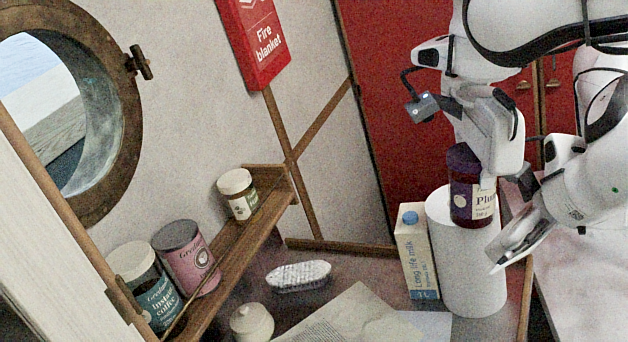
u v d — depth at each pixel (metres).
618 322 0.918
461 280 0.906
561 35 0.418
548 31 0.424
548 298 1.005
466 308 0.944
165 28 0.951
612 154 0.548
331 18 1.575
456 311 0.966
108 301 0.408
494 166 0.581
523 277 1.000
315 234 1.483
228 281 0.944
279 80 1.309
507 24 0.438
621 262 1.025
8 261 0.335
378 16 1.515
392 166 1.831
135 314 0.432
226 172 1.072
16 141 0.339
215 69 1.082
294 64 1.376
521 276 1.004
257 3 1.141
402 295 1.051
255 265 1.197
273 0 1.280
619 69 0.882
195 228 0.890
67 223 0.374
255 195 1.059
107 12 0.833
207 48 1.058
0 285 0.336
